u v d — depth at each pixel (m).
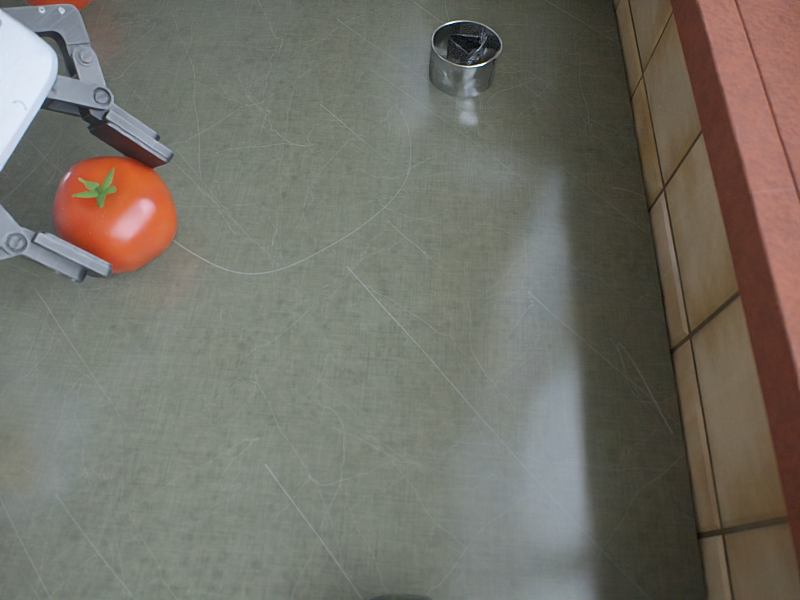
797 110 0.246
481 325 0.331
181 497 0.286
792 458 0.189
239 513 0.283
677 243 0.330
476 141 0.394
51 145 0.389
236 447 0.298
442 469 0.294
